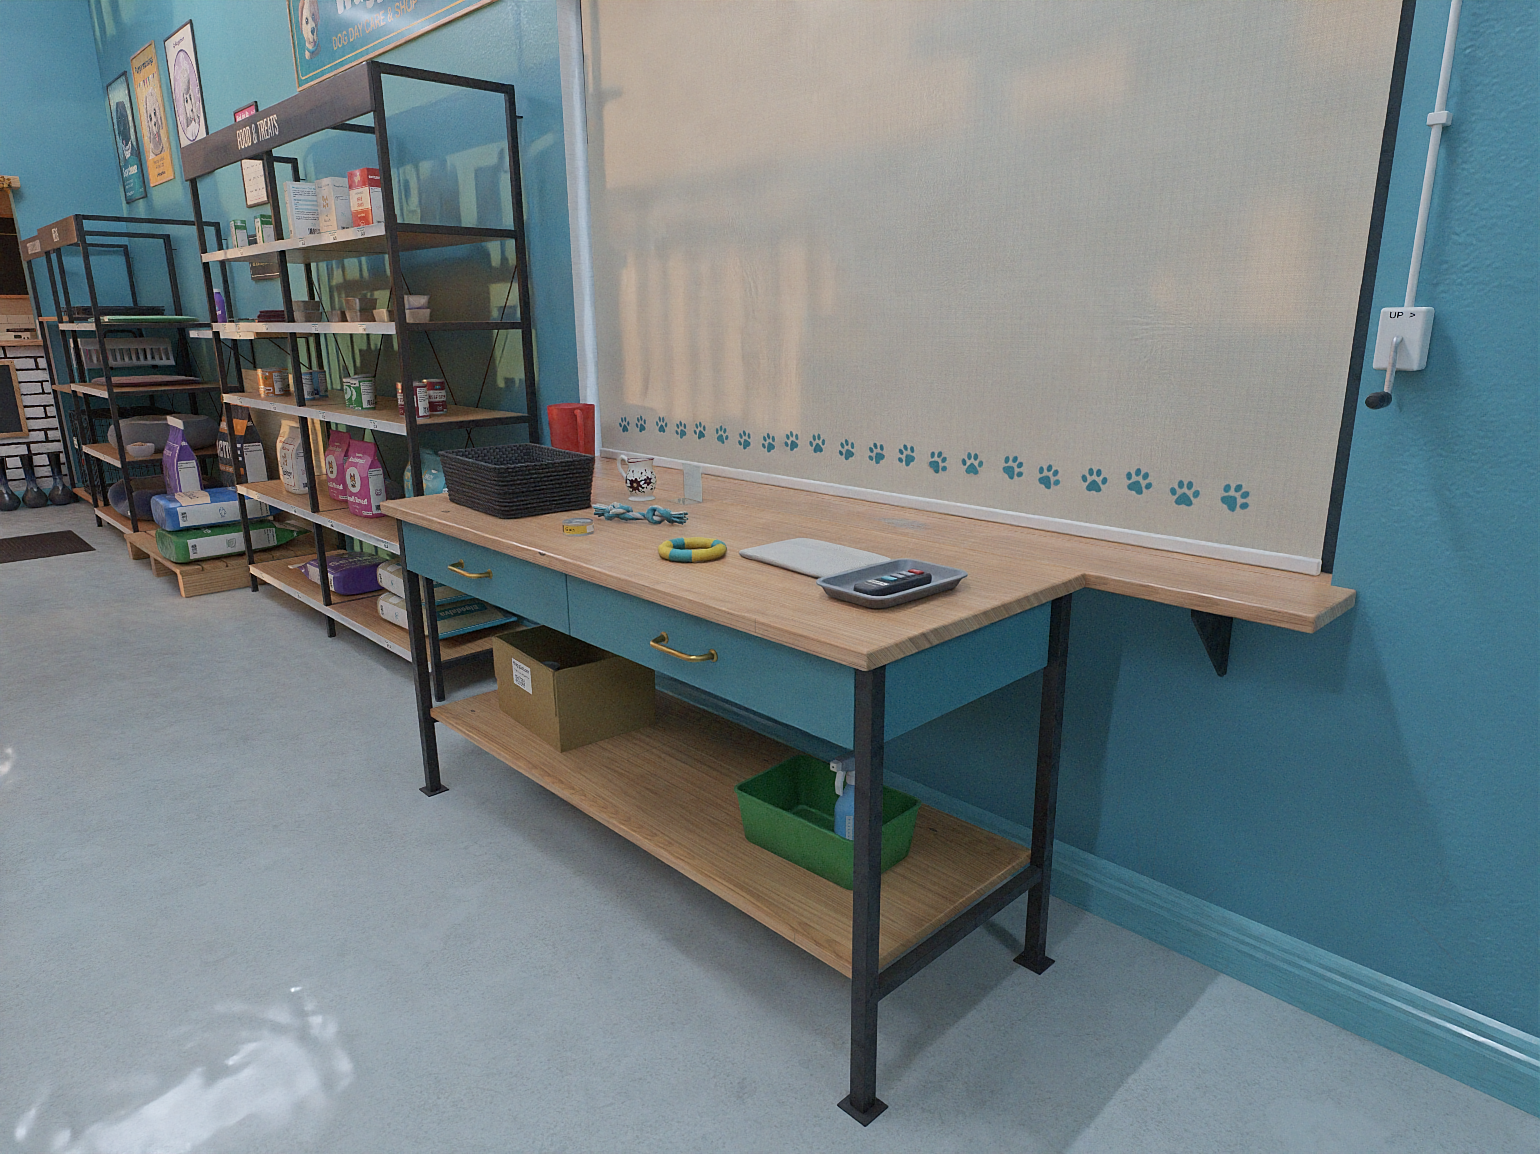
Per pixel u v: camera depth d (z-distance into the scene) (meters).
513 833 2.347
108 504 5.940
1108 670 1.909
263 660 3.554
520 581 1.980
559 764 2.179
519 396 3.327
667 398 2.826
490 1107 1.532
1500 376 1.378
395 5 3.422
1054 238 1.880
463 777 2.636
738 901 1.674
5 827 2.391
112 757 2.772
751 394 2.568
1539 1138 1.461
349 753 2.786
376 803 2.497
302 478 4.043
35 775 2.665
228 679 3.368
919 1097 1.545
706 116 2.507
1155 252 1.746
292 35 4.091
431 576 2.289
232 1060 1.633
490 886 2.128
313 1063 1.625
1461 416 1.420
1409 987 1.616
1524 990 1.499
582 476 2.219
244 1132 1.488
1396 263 1.442
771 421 2.532
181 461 4.832
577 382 3.057
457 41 3.190
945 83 1.990
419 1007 1.755
